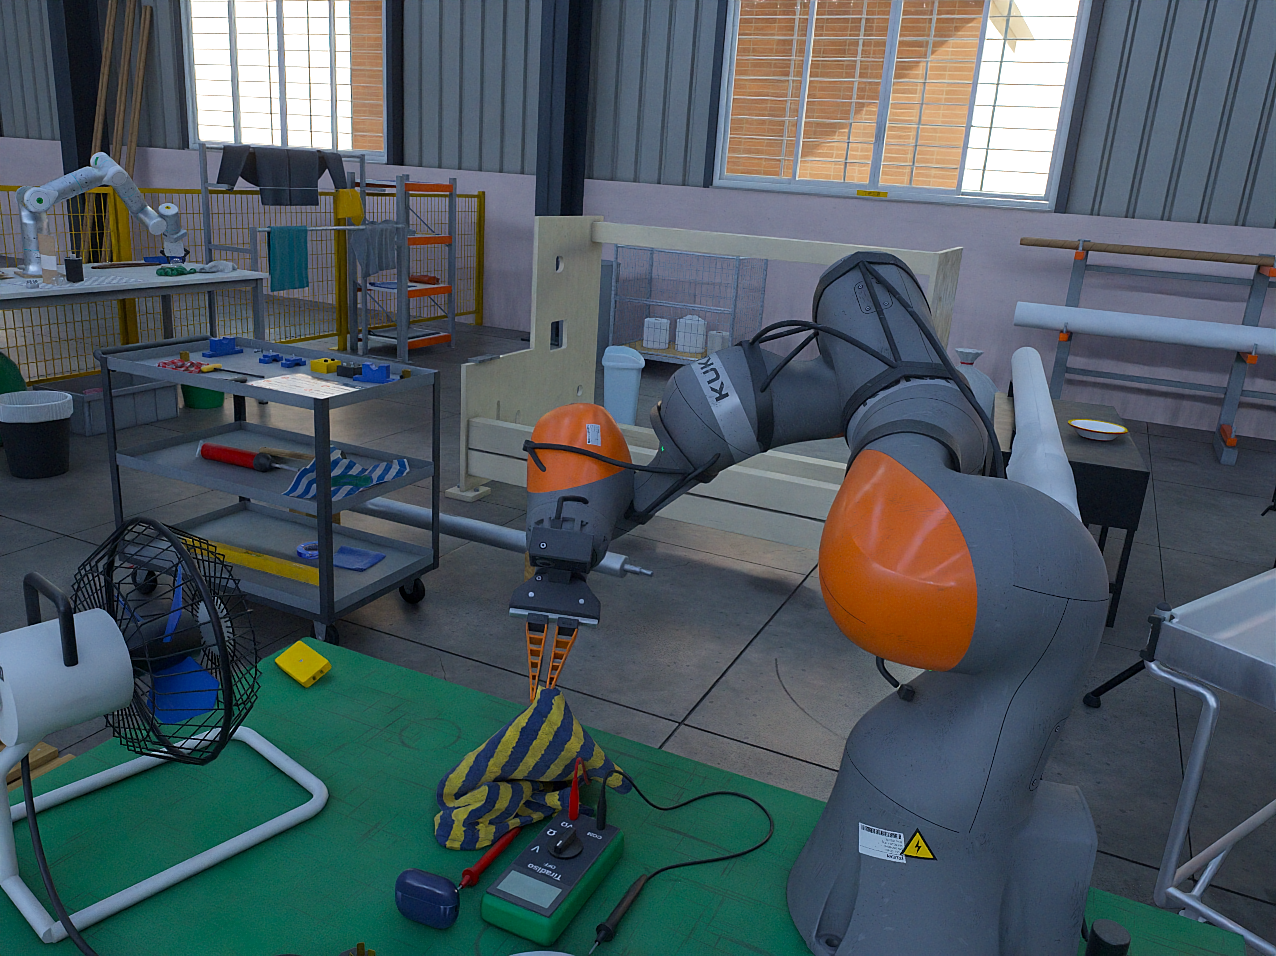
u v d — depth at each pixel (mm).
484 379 4521
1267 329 5966
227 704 914
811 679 3100
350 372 3192
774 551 4156
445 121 9292
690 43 8128
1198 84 6722
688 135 8346
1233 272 6738
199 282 5365
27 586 909
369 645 3125
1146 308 7014
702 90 8178
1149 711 3045
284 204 6583
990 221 7316
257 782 1103
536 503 1157
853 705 2961
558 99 8134
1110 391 7241
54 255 4740
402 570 3249
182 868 944
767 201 7994
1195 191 6865
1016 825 859
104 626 915
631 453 4137
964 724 851
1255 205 6735
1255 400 6861
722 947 912
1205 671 1713
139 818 1032
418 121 9421
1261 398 6390
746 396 1147
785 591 3756
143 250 11170
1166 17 6709
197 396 5745
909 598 785
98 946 865
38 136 11712
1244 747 2876
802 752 2698
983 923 856
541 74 8146
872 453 910
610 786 1065
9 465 4427
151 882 923
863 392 1019
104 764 1117
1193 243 6798
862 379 1040
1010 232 7276
